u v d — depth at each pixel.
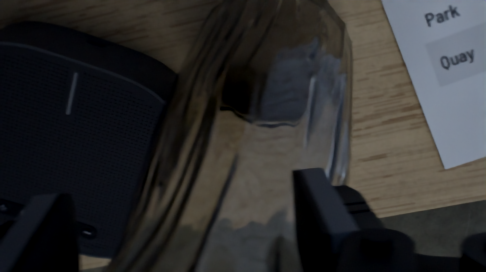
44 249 0.108
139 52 0.308
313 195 0.118
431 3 0.290
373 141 0.326
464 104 0.313
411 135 0.323
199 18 0.300
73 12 0.301
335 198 0.116
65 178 0.307
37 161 0.303
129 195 0.309
